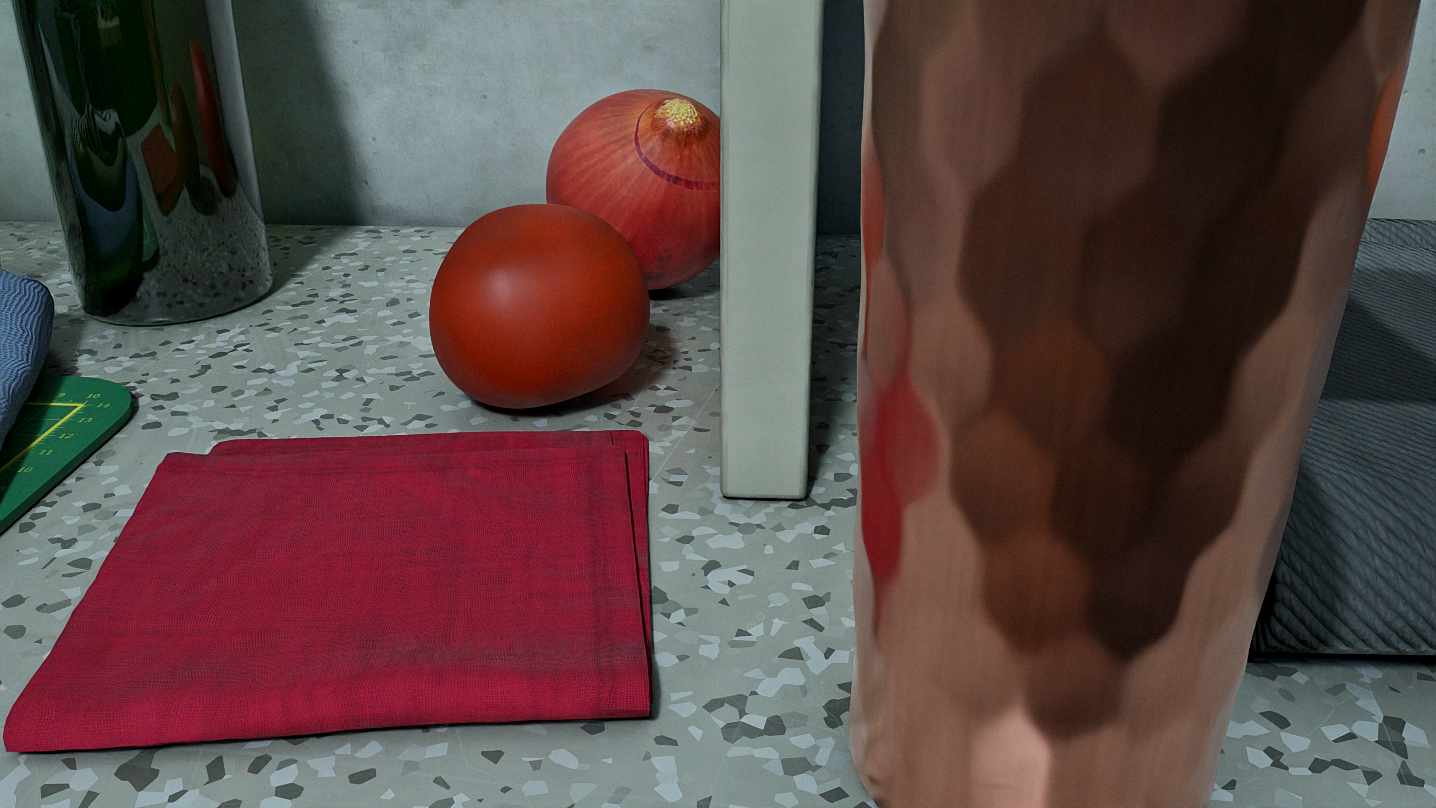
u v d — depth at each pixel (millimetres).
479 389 334
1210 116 134
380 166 521
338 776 213
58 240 505
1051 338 149
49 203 536
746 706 231
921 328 161
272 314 424
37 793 208
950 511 168
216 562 267
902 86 153
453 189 523
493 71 500
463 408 353
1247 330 147
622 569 266
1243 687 236
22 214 539
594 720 227
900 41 151
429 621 248
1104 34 131
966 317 155
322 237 507
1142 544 159
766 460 296
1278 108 133
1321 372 163
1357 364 289
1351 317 319
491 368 327
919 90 149
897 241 162
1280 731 224
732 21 253
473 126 510
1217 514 160
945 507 168
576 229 333
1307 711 229
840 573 273
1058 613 166
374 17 497
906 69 151
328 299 438
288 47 505
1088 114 136
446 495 297
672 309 428
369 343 399
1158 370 148
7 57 508
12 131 522
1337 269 151
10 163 528
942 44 144
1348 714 228
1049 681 171
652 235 402
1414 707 230
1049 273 146
